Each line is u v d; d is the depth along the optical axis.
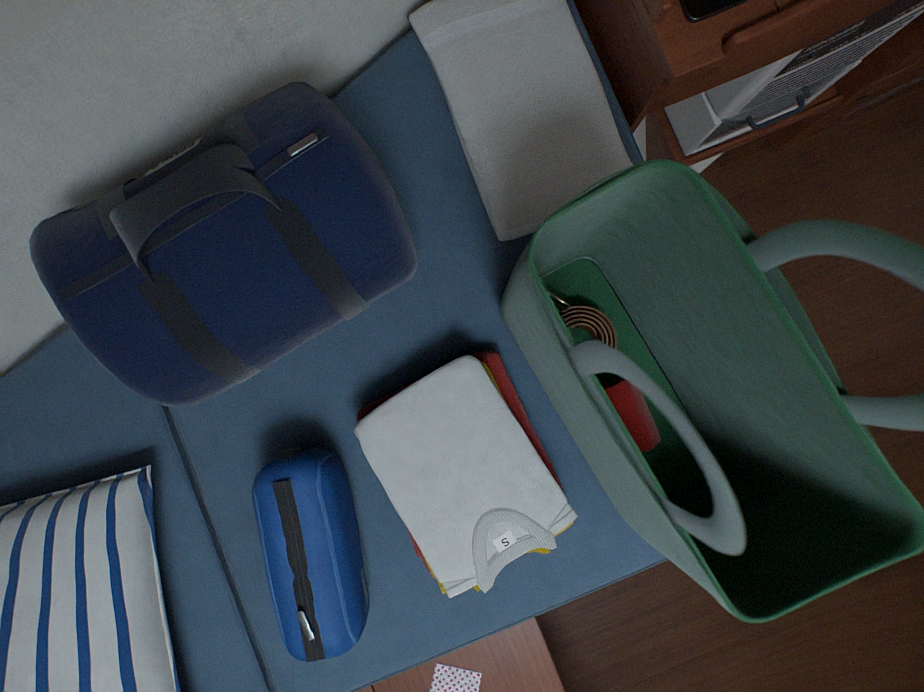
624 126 0.753
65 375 0.732
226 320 0.543
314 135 0.519
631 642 1.347
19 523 0.629
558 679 0.937
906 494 0.413
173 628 0.706
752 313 0.464
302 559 0.593
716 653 1.345
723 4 0.627
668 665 1.343
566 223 0.489
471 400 0.636
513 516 0.635
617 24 0.706
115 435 0.724
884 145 1.423
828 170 1.420
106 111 0.641
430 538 0.629
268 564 0.602
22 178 0.639
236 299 0.539
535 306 0.478
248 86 0.730
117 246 0.526
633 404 0.661
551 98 0.727
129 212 0.478
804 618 1.350
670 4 0.606
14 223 0.667
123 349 0.534
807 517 0.513
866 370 1.388
